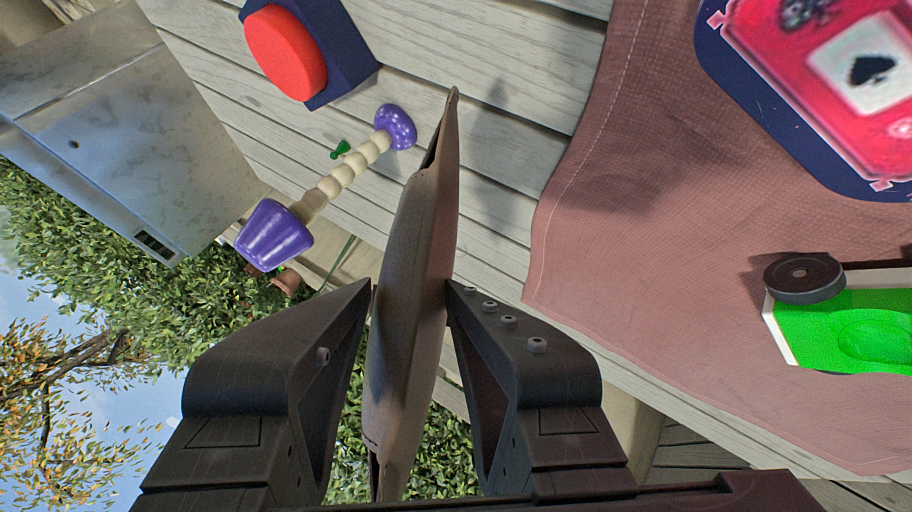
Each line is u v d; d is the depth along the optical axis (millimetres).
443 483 2042
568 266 325
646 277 275
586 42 176
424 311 128
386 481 115
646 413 1824
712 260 230
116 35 1363
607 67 178
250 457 60
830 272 175
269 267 239
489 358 90
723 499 62
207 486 56
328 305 103
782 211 183
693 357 322
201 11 345
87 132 1177
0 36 2683
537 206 285
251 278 2732
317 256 2316
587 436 69
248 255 228
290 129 437
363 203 476
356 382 2274
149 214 1410
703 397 362
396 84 273
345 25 244
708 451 1329
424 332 129
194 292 2602
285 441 66
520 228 325
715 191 195
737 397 329
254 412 66
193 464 58
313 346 78
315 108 301
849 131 128
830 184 143
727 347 284
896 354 177
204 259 2818
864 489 1075
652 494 65
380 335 128
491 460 100
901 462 277
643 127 190
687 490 67
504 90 224
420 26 222
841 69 118
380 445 116
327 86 268
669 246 240
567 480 62
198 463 58
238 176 1663
